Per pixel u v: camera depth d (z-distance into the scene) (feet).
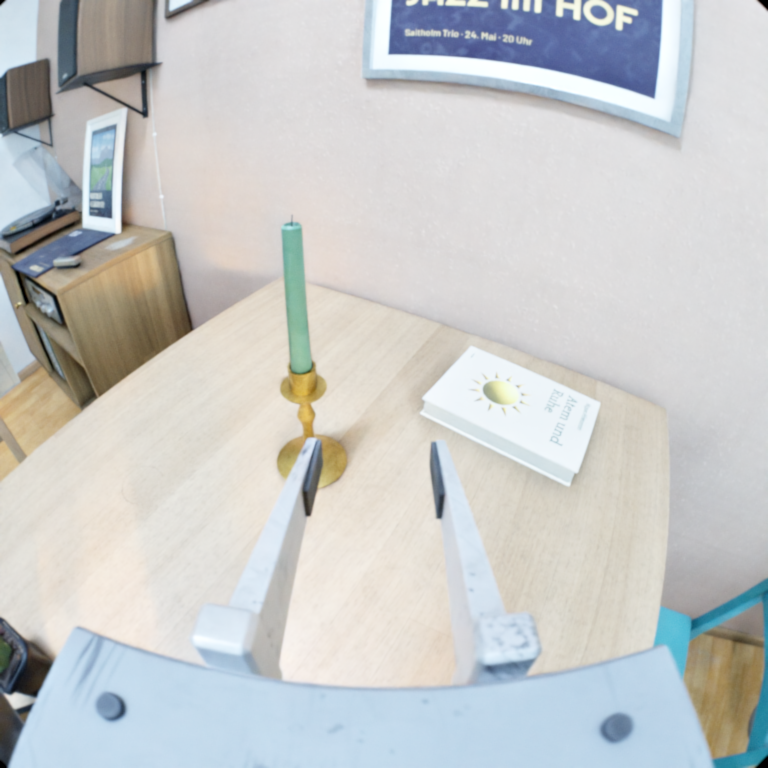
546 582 1.242
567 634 1.080
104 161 3.216
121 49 1.942
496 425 1.707
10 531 1.140
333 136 2.194
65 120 3.426
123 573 1.149
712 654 2.569
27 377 5.517
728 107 1.016
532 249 2.035
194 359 2.123
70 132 3.503
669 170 1.396
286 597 0.331
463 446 1.741
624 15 1.011
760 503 1.910
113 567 1.157
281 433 1.748
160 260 3.420
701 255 1.523
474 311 2.442
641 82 1.195
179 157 2.885
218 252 3.306
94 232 3.529
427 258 2.397
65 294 2.601
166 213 3.378
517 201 1.924
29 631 0.851
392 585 1.244
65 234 3.714
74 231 3.674
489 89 1.624
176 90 2.464
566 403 1.836
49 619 0.920
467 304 2.439
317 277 2.915
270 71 2.069
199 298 3.835
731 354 1.663
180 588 1.152
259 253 3.068
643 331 1.928
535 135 1.664
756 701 1.873
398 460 1.668
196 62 2.224
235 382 1.991
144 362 3.680
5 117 2.802
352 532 1.397
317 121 2.174
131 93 2.683
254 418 1.807
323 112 2.118
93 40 1.679
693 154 1.275
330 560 1.305
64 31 1.541
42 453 1.498
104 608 1.025
